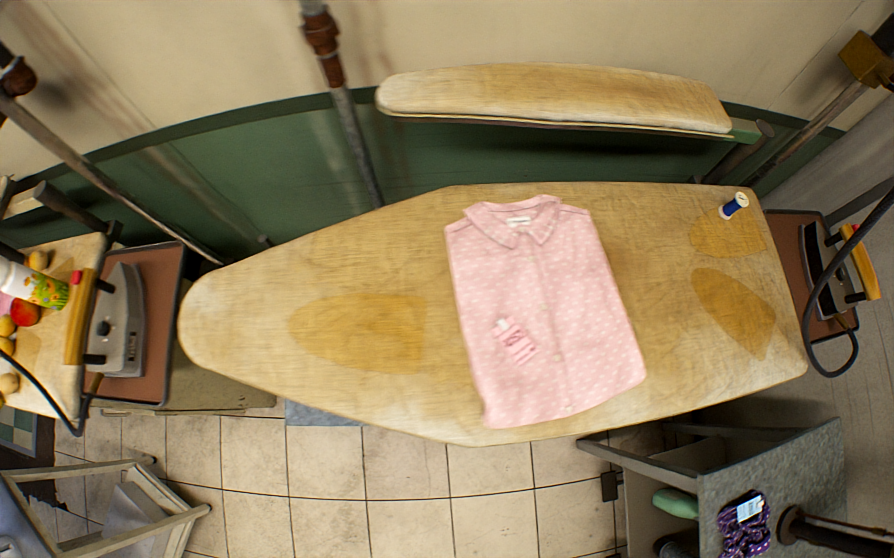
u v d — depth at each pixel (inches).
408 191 30.88
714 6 13.23
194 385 30.92
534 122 15.52
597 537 43.51
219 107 18.29
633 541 31.41
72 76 12.13
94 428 45.38
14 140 13.87
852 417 21.29
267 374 17.19
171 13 11.51
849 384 22.23
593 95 15.45
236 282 18.95
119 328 16.41
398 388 17.23
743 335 18.20
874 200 19.17
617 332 17.28
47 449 42.25
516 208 20.64
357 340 17.95
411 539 43.57
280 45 15.23
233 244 36.98
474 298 18.20
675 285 19.31
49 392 15.57
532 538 43.75
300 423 27.31
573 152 26.78
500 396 15.87
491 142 25.26
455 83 15.42
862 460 19.06
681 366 17.66
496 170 28.80
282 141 22.55
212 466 45.59
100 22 10.19
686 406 16.92
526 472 47.33
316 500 45.02
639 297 19.03
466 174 29.09
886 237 18.33
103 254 20.43
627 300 18.96
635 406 16.93
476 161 27.43
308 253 19.63
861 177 20.27
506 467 47.60
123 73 13.56
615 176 30.29
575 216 20.21
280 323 18.18
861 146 19.60
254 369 17.25
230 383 37.90
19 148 14.73
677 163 28.16
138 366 17.03
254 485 45.13
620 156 27.32
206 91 16.83
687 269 19.70
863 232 9.02
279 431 48.38
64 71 11.57
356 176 27.88
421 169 27.90
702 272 19.61
